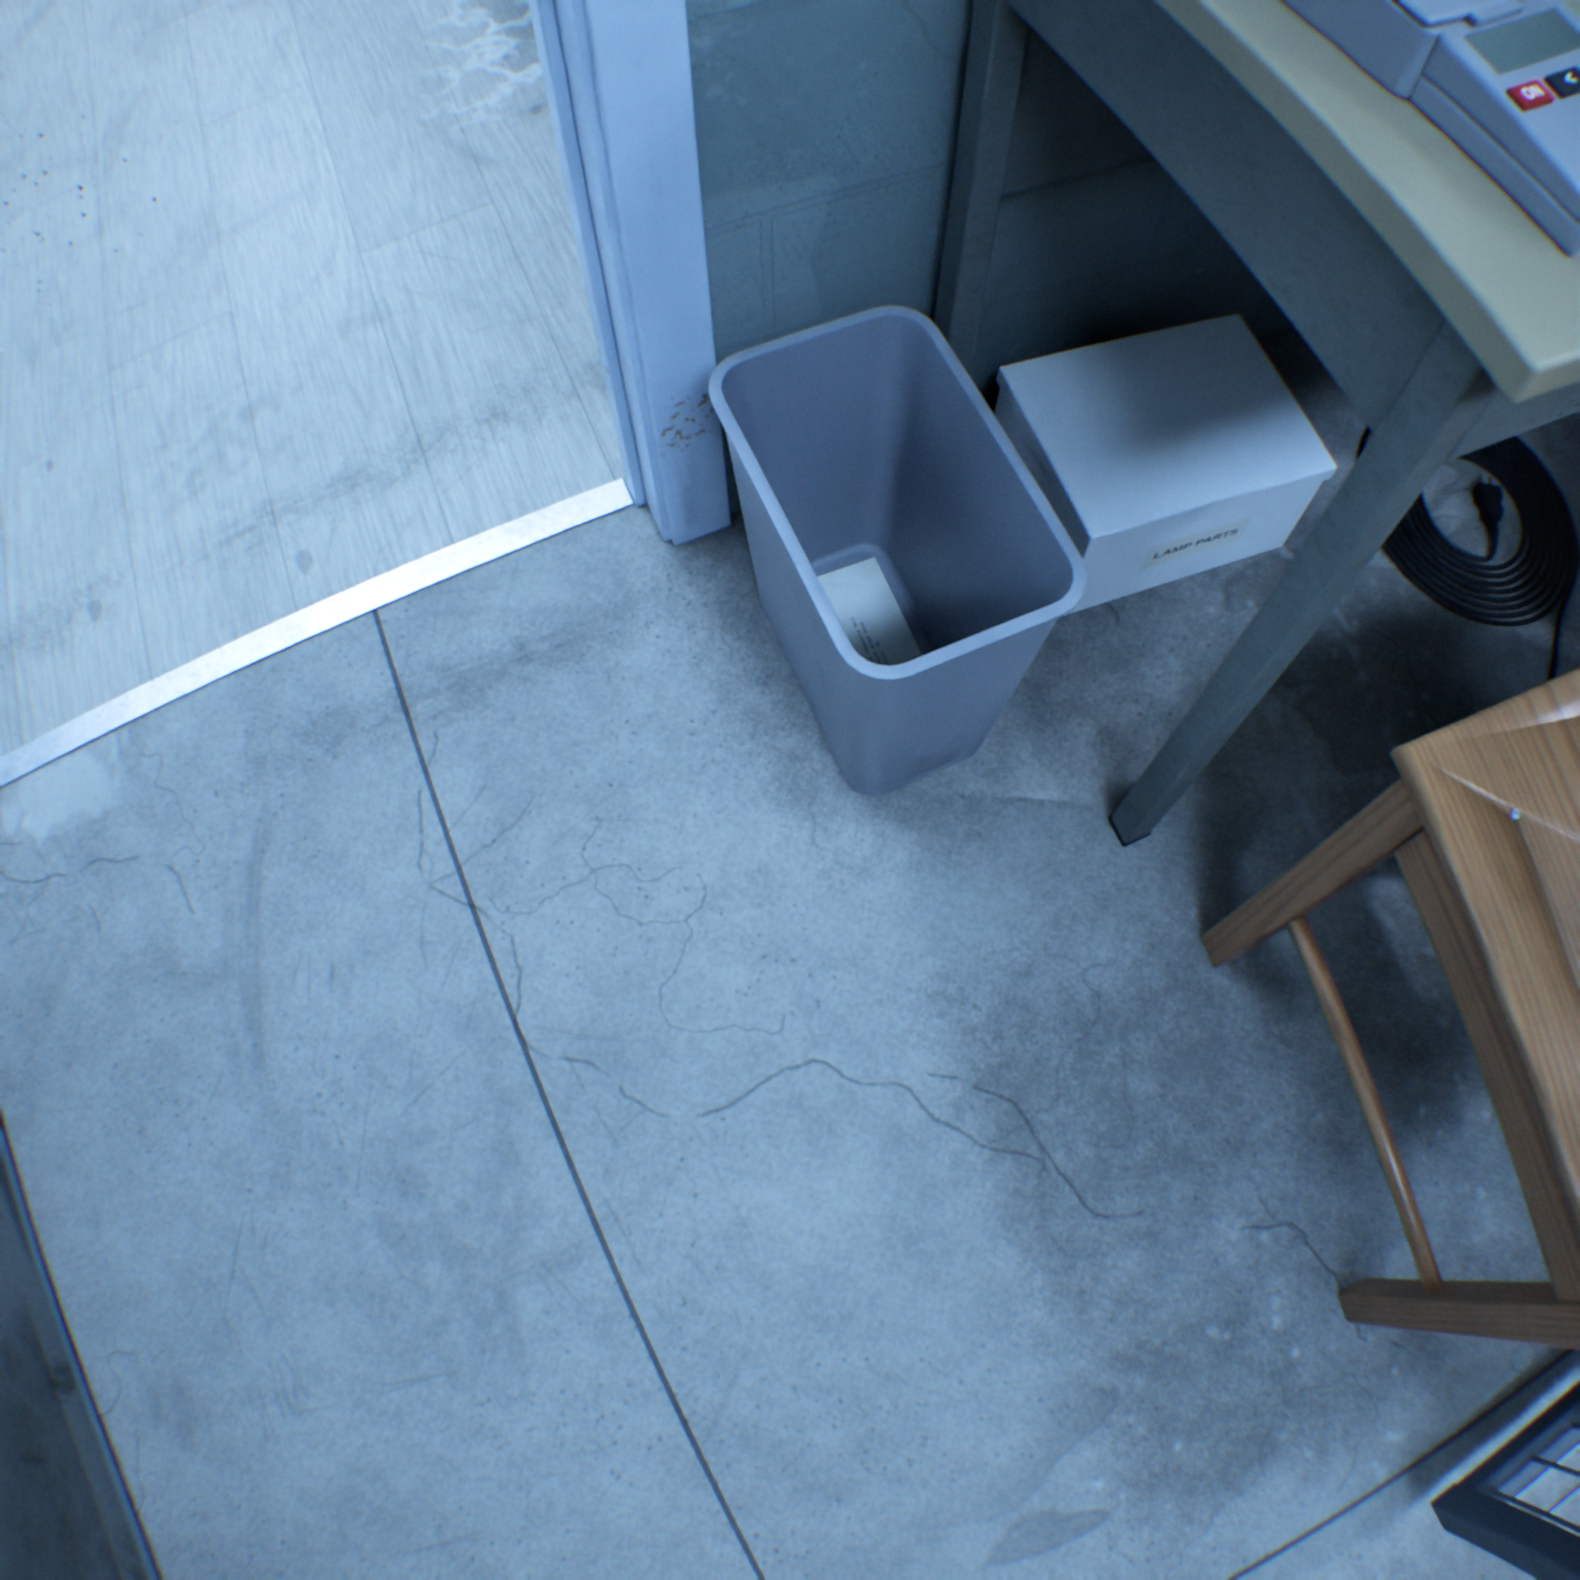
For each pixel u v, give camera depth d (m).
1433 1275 0.821
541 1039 1.070
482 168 1.441
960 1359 0.974
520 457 1.277
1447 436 0.518
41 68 1.596
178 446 1.295
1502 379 0.427
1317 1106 1.044
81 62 1.596
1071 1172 1.029
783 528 0.866
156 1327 0.966
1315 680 1.190
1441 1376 0.948
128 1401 0.938
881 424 1.062
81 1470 0.853
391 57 1.543
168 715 1.177
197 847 1.129
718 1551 0.913
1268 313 1.299
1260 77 0.476
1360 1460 0.924
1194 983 1.086
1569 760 0.681
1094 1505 0.923
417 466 1.275
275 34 1.587
